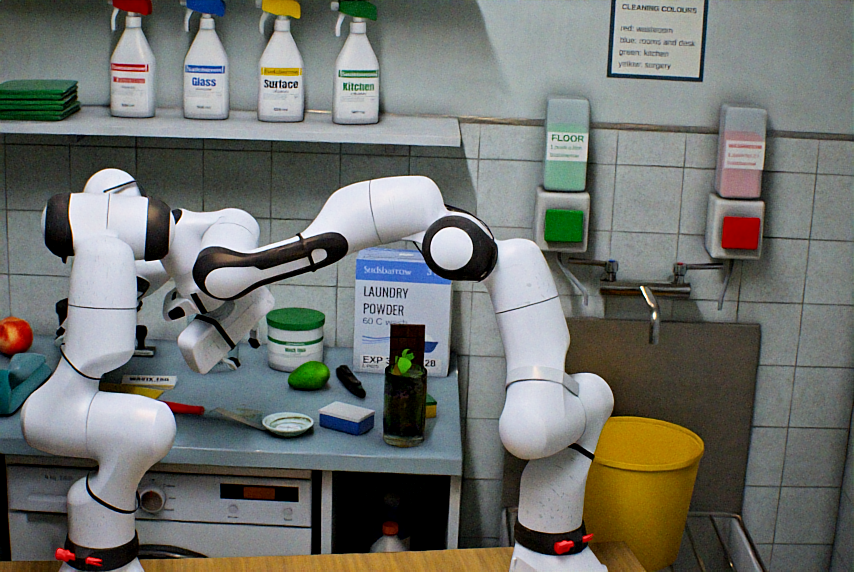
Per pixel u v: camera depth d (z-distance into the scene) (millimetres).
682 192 3175
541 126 3140
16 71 3116
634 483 2928
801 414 3309
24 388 2844
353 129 2931
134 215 2325
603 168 3163
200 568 2553
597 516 2994
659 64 3103
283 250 2381
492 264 2361
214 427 2763
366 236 2416
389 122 3032
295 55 2961
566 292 3236
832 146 3145
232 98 3130
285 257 2385
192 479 2746
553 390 2354
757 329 3237
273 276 2404
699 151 3151
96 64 3112
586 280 3229
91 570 2290
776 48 3092
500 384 3294
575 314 3250
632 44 3092
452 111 3135
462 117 3134
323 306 3249
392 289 3056
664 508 2959
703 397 3280
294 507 2759
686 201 3180
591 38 3091
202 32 2955
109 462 2257
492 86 3120
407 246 3211
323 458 2662
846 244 3203
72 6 3079
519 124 3137
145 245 2333
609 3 3071
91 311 2236
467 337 3265
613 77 3111
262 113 2982
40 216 3199
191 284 2501
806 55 3095
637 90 3120
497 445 3333
